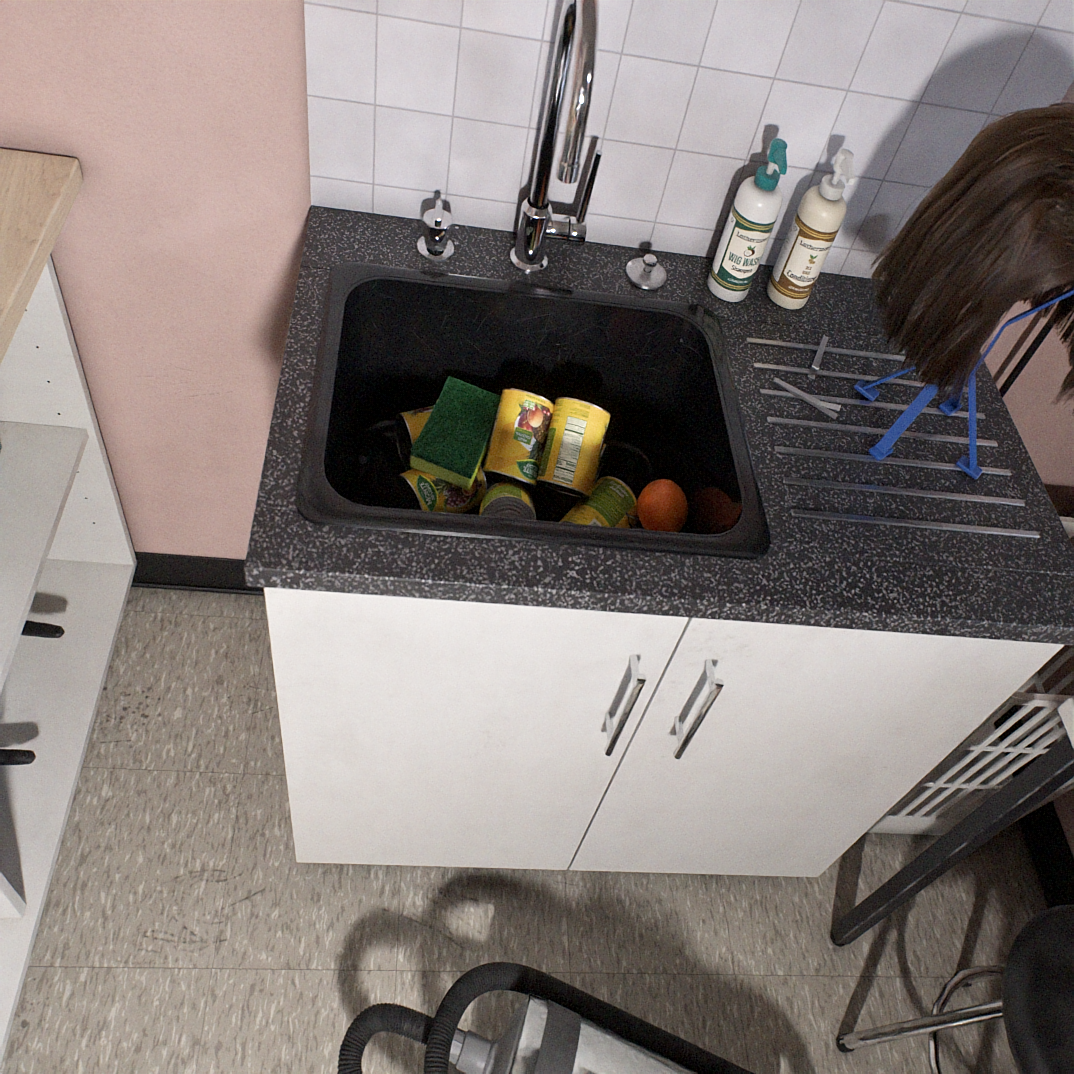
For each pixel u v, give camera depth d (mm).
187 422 1493
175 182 1178
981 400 1189
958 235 894
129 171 1165
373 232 1185
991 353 1440
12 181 1095
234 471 1583
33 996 1372
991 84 1107
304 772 1225
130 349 1377
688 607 928
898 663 1063
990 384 1212
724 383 1116
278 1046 1386
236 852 1542
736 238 1158
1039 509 1084
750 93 1106
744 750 1219
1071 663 1723
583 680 1069
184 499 1633
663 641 1012
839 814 1391
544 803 1326
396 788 1272
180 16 1028
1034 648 1048
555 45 998
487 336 1194
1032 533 1054
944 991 1395
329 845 1418
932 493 1065
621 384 1257
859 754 1239
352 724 1130
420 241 1181
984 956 1653
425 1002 1456
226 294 1310
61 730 1515
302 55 1065
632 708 1032
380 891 1544
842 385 1160
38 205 1077
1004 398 1513
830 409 1128
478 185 1184
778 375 1150
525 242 1162
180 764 1615
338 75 1073
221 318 1341
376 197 1192
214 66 1071
